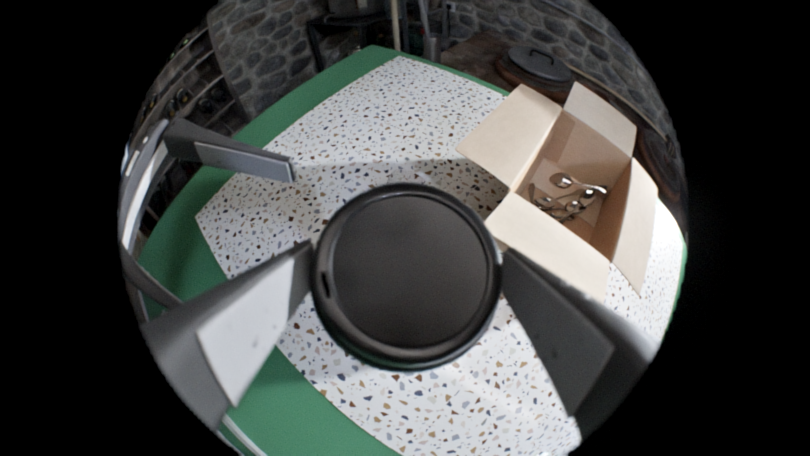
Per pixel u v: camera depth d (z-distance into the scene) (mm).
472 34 1550
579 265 251
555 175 484
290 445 287
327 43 1909
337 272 80
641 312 342
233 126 1458
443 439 297
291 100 697
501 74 1055
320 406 333
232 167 133
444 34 1336
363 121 615
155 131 111
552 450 240
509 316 386
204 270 454
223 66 1067
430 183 515
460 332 76
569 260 255
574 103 398
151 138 108
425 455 283
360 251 84
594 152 414
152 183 124
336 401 337
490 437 289
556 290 59
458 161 537
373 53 798
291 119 649
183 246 485
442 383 345
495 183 507
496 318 387
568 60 1211
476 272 86
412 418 320
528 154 349
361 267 82
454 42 1368
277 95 1865
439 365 79
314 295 85
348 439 303
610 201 403
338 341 80
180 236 499
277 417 316
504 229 274
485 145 351
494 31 1377
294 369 363
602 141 383
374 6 1362
